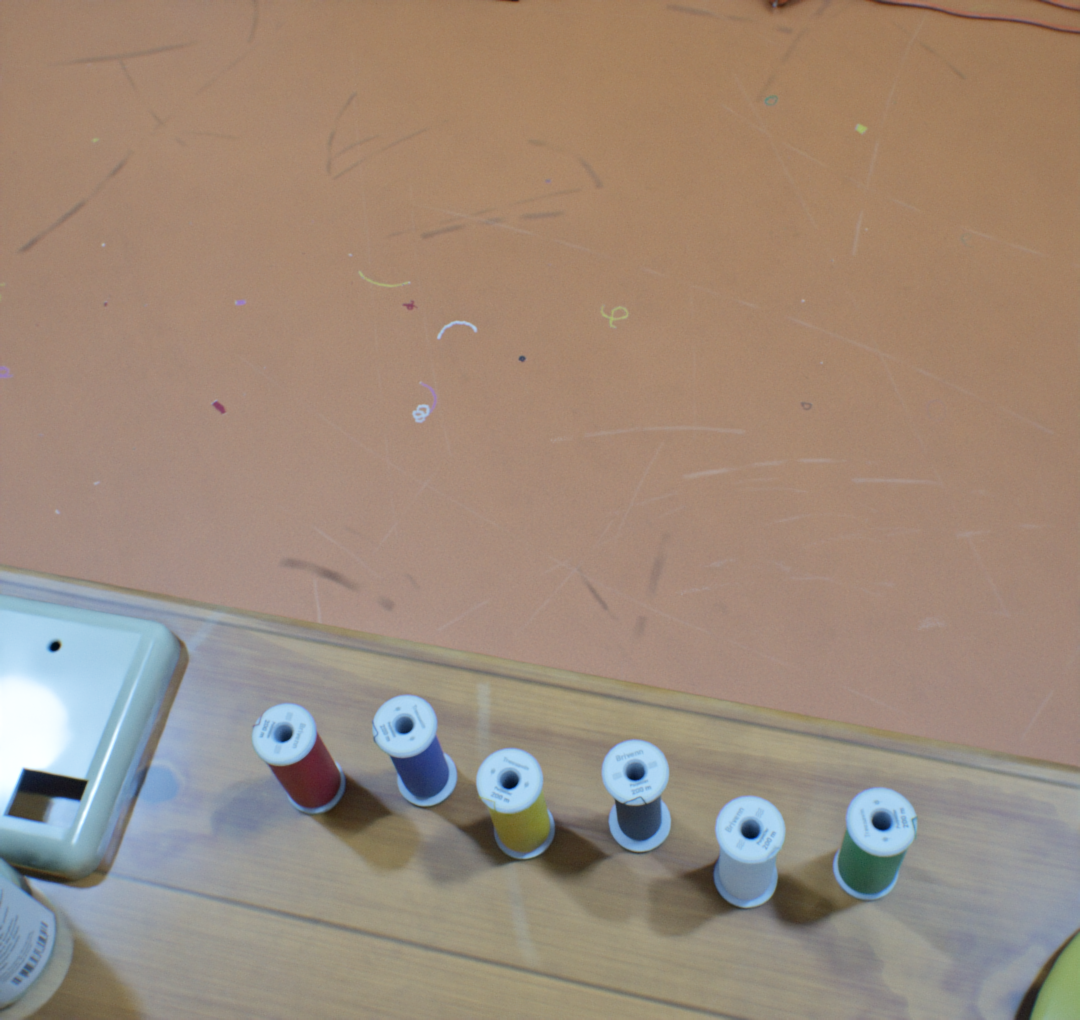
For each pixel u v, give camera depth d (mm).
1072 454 1492
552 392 1589
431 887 547
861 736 562
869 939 523
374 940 539
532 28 1885
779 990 517
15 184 1824
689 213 1702
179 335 1677
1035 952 516
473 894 544
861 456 1513
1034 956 515
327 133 1821
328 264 1711
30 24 1977
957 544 1451
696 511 1497
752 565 1460
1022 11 1821
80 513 1564
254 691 595
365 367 1629
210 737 586
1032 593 1417
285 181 1786
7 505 1577
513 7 1908
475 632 1449
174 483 1573
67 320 1703
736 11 1867
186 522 1546
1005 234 1645
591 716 576
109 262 1744
